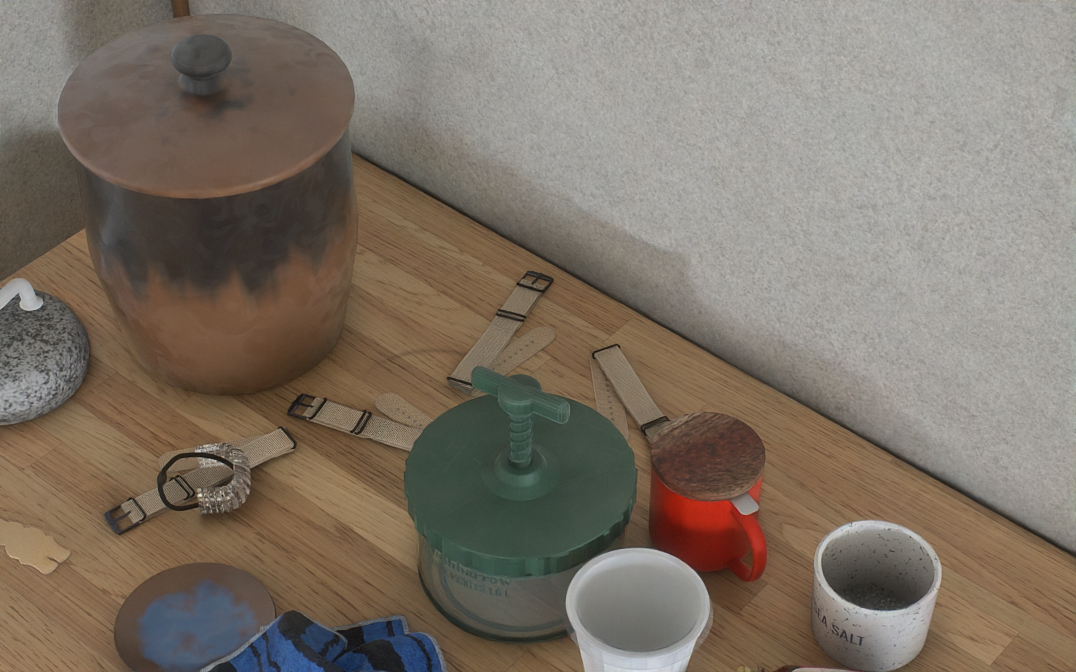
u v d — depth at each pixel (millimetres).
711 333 1955
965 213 1671
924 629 1677
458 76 2002
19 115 2143
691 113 1817
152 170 1738
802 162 1760
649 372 1940
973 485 1831
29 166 2185
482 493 1681
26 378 1873
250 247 1784
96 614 1740
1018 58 1558
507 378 1641
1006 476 1798
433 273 2037
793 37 1693
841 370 1864
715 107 1794
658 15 1781
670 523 1736
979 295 1708
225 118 1769
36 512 1820
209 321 1828
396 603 1747
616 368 1931
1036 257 1647
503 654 1709
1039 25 1531
